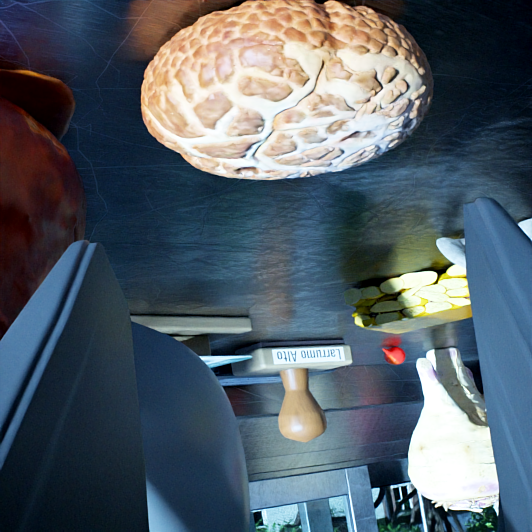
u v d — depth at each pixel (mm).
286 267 280
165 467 181
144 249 236
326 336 474
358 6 109
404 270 308
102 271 78
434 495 579
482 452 566
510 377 63
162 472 179
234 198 198
